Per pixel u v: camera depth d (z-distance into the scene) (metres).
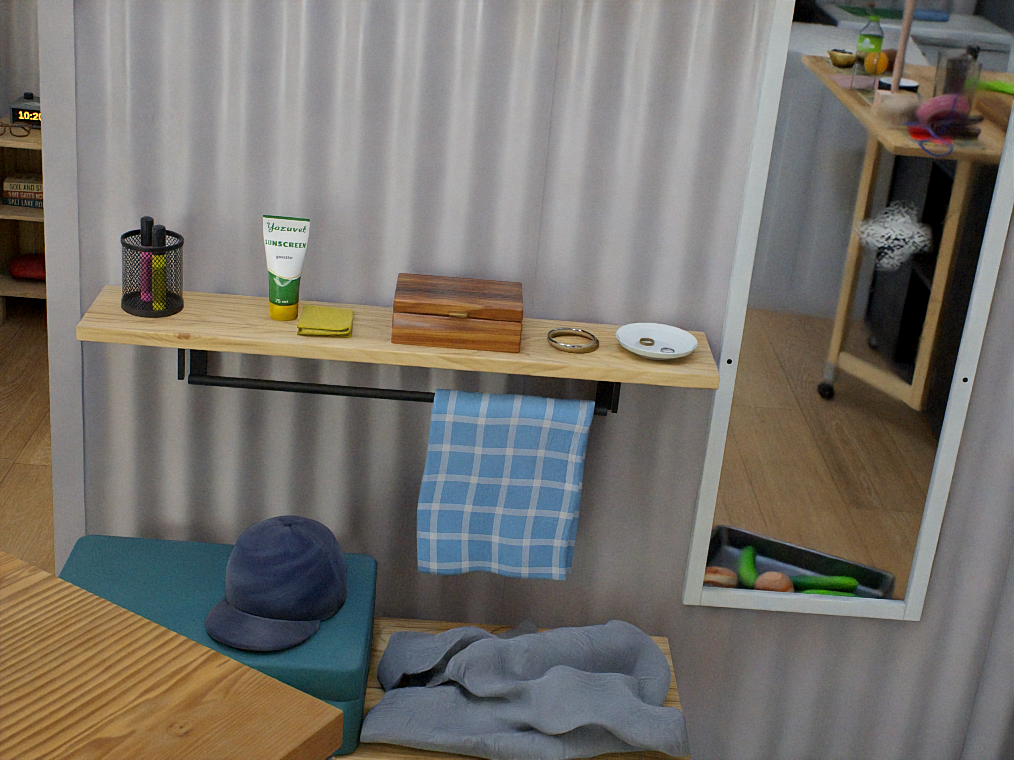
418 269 2.106
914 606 2.297
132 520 2.250
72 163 2.036
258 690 1.206
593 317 2.150
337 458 2.216
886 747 2.436
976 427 2.205
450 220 2.087
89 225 2.079
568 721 1.987
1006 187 2.044
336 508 2.247
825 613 2.300
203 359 2.144
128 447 2.206
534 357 1.993
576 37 1.995
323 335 1.996
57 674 1.202
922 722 2.420
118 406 2.191
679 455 2.236
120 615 1.288
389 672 2.101
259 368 2.169
